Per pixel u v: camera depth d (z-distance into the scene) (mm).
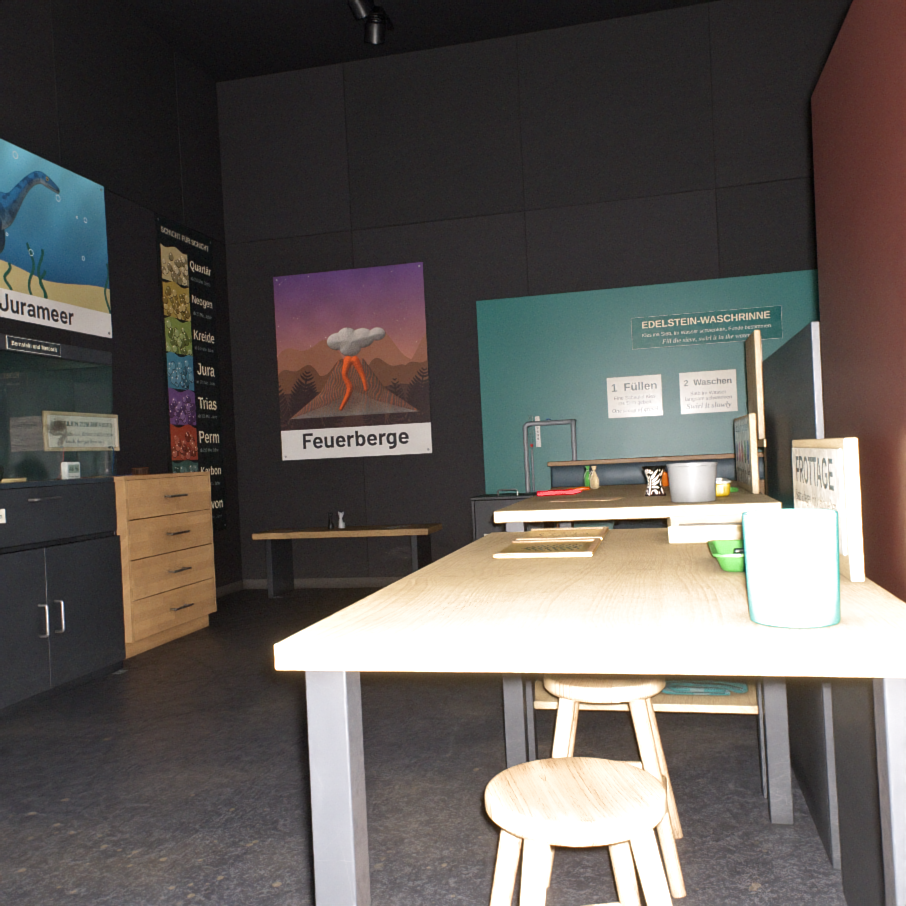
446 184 5910
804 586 941
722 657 882
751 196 5464
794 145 5403
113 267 4983
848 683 1547
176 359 5565
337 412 6106
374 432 6046
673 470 2307
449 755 2602
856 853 1565
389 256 6010
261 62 6005
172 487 4535
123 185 5119
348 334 6079
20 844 2144
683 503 2262
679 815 2110
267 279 6220
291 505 6205
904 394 1117
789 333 5412
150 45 5480
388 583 6042
